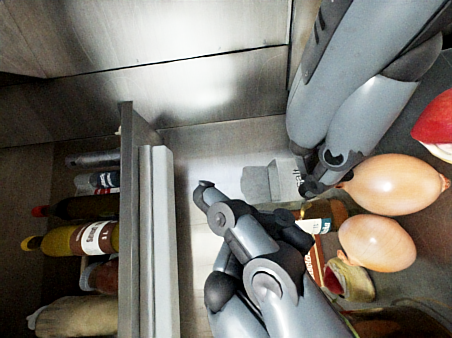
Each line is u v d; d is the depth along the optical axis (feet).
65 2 1.332
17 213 1.834
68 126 1.859
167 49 1.492
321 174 0.362
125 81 1.632
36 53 1.504
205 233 1.646
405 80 0.196
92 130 1.883
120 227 1.048
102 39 1.454
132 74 1.602
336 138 0.277
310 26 1.376
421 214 0.598
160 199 1.254
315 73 0.250
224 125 1.825
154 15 1.374
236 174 1.723
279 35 1.444
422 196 0.481
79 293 1.640
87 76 1.609
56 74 1.589
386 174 0.524
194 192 0.285
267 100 1.726
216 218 0.245
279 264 0.180
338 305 1.124
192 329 1.513
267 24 1.406
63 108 1.760
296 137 0.344
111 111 1.778
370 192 0.557
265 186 1.604
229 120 1.840
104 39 1.454
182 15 1.375
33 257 1.736
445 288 0.550
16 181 1.901
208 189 0.280
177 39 1.456
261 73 1.601
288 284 0.172
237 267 0.243
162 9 1.356
